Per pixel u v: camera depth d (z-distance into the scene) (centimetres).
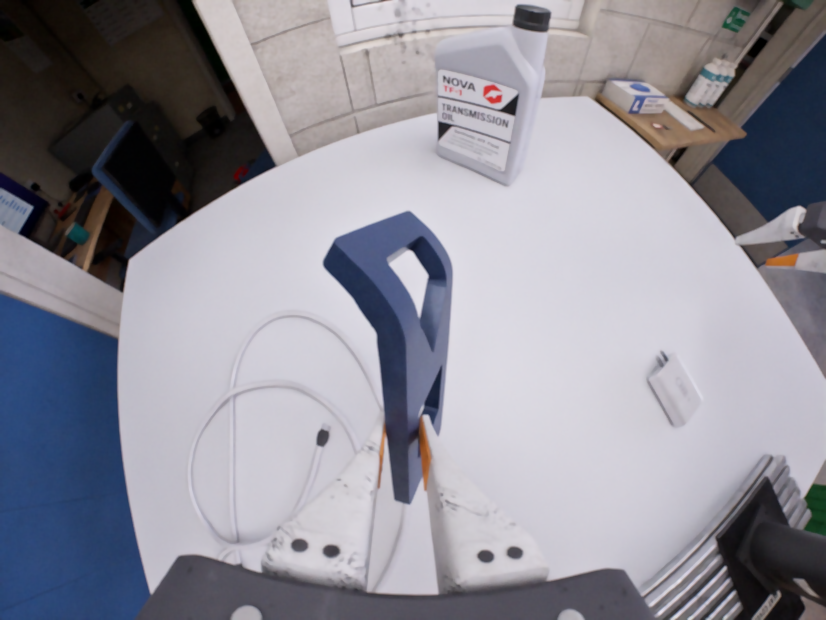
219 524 24.2
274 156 54.1
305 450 28.1
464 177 41.6
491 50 22.6
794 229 14.2
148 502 24.7
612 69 56.6
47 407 37.5
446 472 9.8
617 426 26.4
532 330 31.8
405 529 23.8
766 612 34.5
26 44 64.0
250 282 36.9
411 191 40.9
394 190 41.2
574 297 32.9
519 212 38.4
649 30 44.2
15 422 29.1
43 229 84.8
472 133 35.4
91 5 81.7
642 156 44.3
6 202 57.7
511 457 26.6
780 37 57.7
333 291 35.3
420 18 40.8
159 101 171.3
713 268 33.1
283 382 30.5
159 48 133.4
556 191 39.9
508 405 28.8
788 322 27.5
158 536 22.8
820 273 119.5
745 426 23.0
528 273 34.6
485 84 27.2
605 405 27.6
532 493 24.8
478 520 6.8
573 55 51.2
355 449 27.4
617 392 27.9
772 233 17.2
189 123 209.5
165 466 26.9
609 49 49.9
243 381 31.5
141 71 139.5
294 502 25.7
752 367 25.9
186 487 25.9
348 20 37.2
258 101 40.9
